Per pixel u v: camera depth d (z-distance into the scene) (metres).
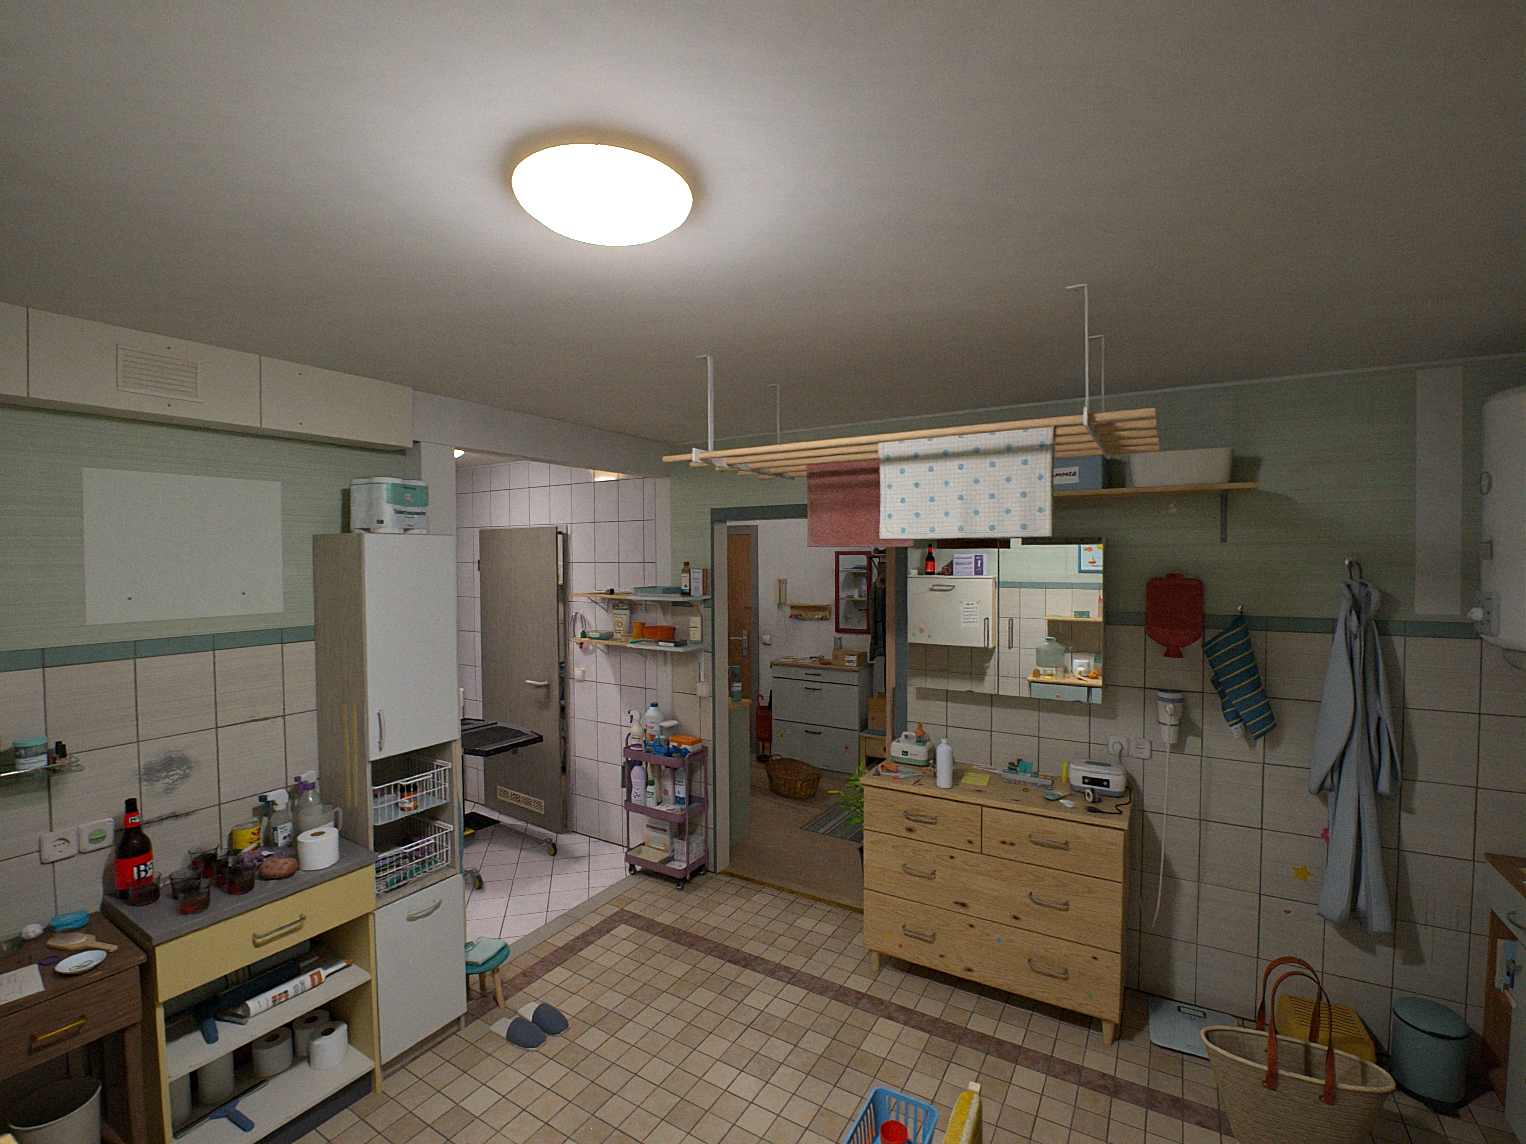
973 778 2.883
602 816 4.318
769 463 2.361
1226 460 2.393
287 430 2.207
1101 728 2.821
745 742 4.345
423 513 2.469
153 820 2.019
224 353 2.051
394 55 0.856
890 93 0.944
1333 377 2.397
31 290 1.569
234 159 1.073
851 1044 2.490
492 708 4.802
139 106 0.934
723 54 0.867
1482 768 2.209
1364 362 2.279
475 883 3.670
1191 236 1.372
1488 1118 2.053
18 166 1.065
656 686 4.057
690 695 3.931
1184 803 2.670
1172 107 0.967
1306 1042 2.034
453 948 2.519
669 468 3.963
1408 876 2.313
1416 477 2.284
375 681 2.271
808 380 2.541
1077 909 2.477
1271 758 2.518
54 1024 1.542
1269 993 2.530
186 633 2.095
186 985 1.777
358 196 1.199
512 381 2.516
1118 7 0.785
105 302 1.661
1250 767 2.554
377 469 2.616
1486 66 0.861
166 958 1.741
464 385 2.566
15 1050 1.483
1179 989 2.687
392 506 2.357
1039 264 1.515
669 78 0.911
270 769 2.299
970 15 0.801
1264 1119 1.961
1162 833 2.711
